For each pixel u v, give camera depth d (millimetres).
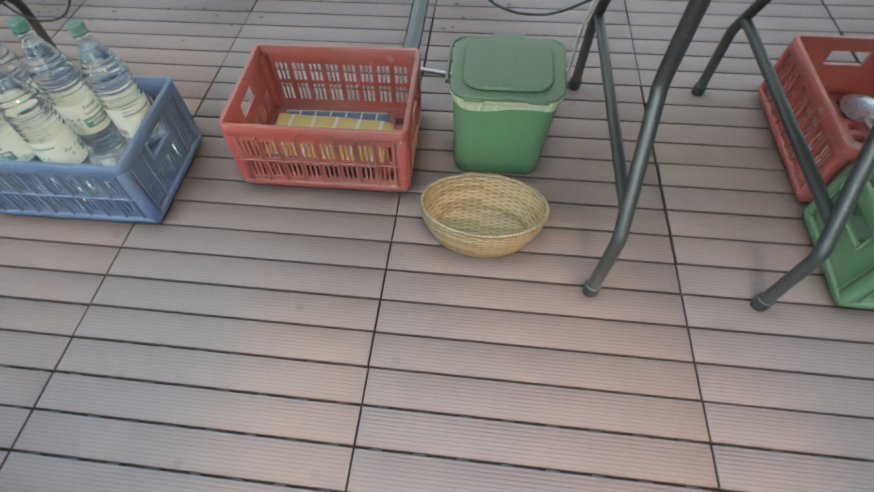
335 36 1386
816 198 748
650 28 1356
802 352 831
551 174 1072
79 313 922
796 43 1051
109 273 970
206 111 1229
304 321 896
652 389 805
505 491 730
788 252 941
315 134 929
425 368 839
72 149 958
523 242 904
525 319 883
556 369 830
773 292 829
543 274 933
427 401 808
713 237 967
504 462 753
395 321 890
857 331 848
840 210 699
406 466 754
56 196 972
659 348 844
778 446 750
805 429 762
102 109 1024
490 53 948
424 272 951
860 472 726
